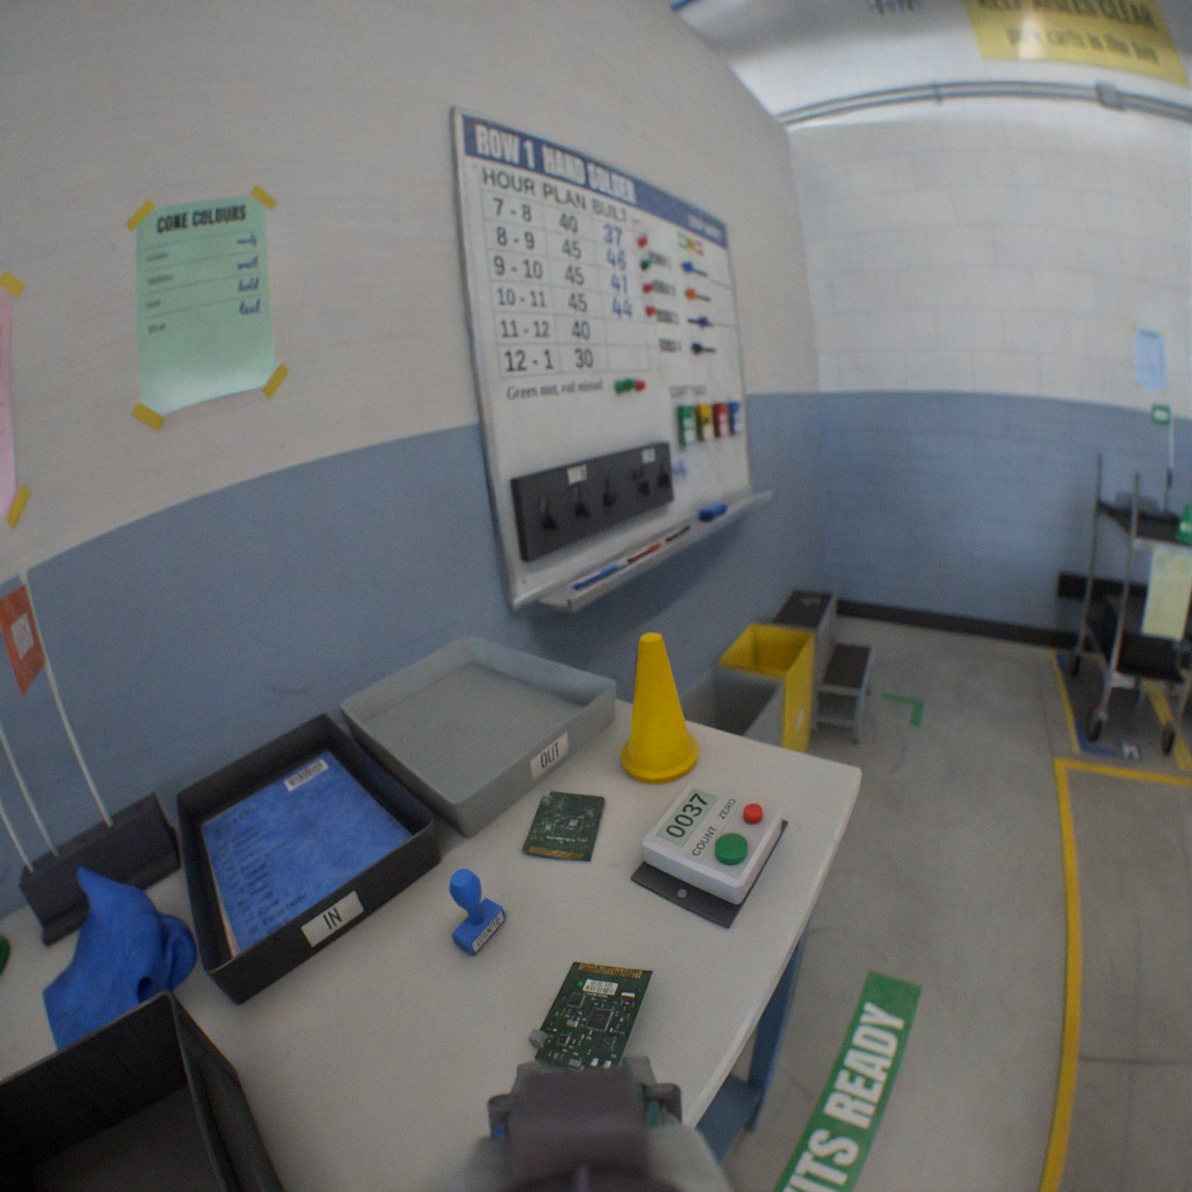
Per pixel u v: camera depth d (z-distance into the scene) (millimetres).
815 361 2538
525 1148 74
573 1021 277
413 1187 171
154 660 485
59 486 350
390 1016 286
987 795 1351
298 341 607
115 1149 98
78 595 387
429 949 346
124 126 284
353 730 650
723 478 1648
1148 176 817
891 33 1491
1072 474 1729
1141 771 1058
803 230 2353
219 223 463
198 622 538
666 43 1223
